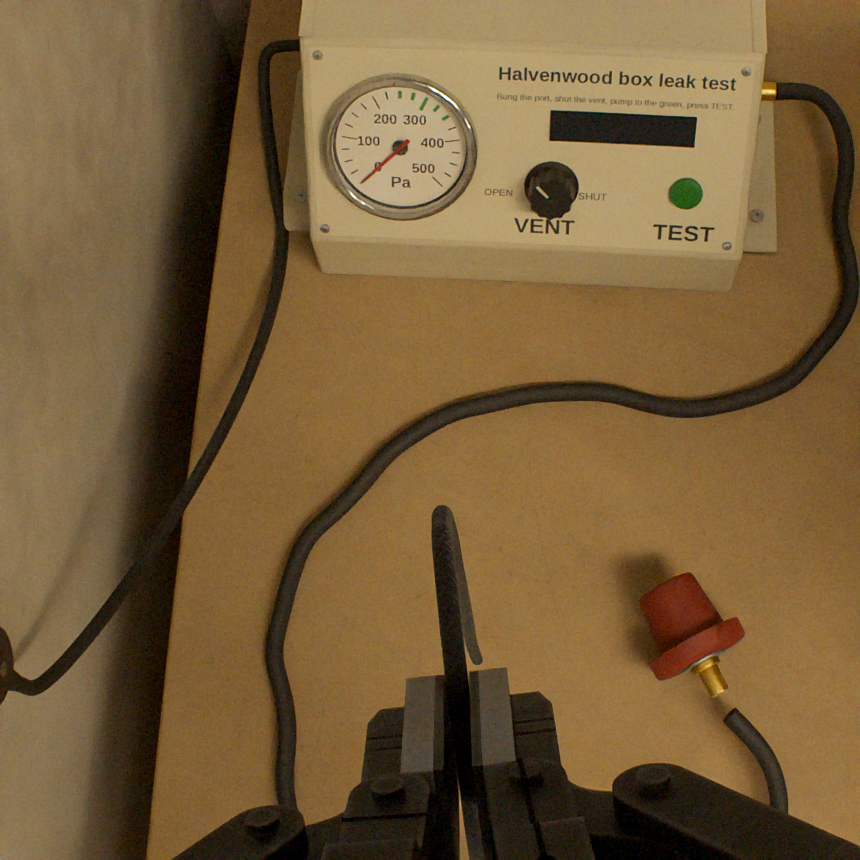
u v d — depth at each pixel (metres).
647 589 0.699
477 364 0.739
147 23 0.781
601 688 0.686
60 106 0.650
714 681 0.656
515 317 0.746
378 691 0.693
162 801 0.683
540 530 0.711
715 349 0.733
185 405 0.923
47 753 0.676
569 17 0.649
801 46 0.784
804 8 0.791
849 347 0.729
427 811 0.200
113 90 0.729
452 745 0.244
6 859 0.621
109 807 0.783
